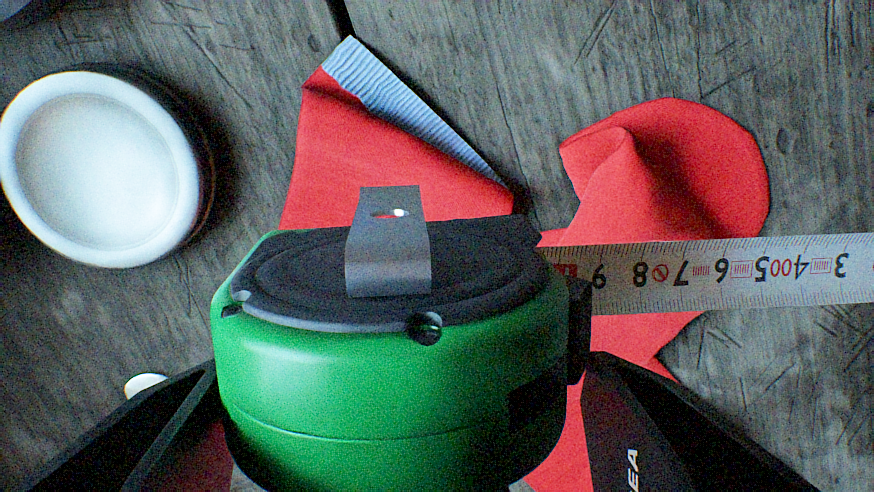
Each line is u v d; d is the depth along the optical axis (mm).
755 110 253
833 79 248
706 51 246
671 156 257
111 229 258
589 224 248
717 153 256
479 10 241
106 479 102
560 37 244
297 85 252
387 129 240
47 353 295
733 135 254
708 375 293
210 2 242
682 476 82
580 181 255
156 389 105
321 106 232
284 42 246
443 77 250
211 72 250
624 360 117
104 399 302
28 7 223
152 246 260
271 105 255
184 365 296
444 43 245
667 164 258
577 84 250
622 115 252
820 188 263
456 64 248
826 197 264
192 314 286
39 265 279
